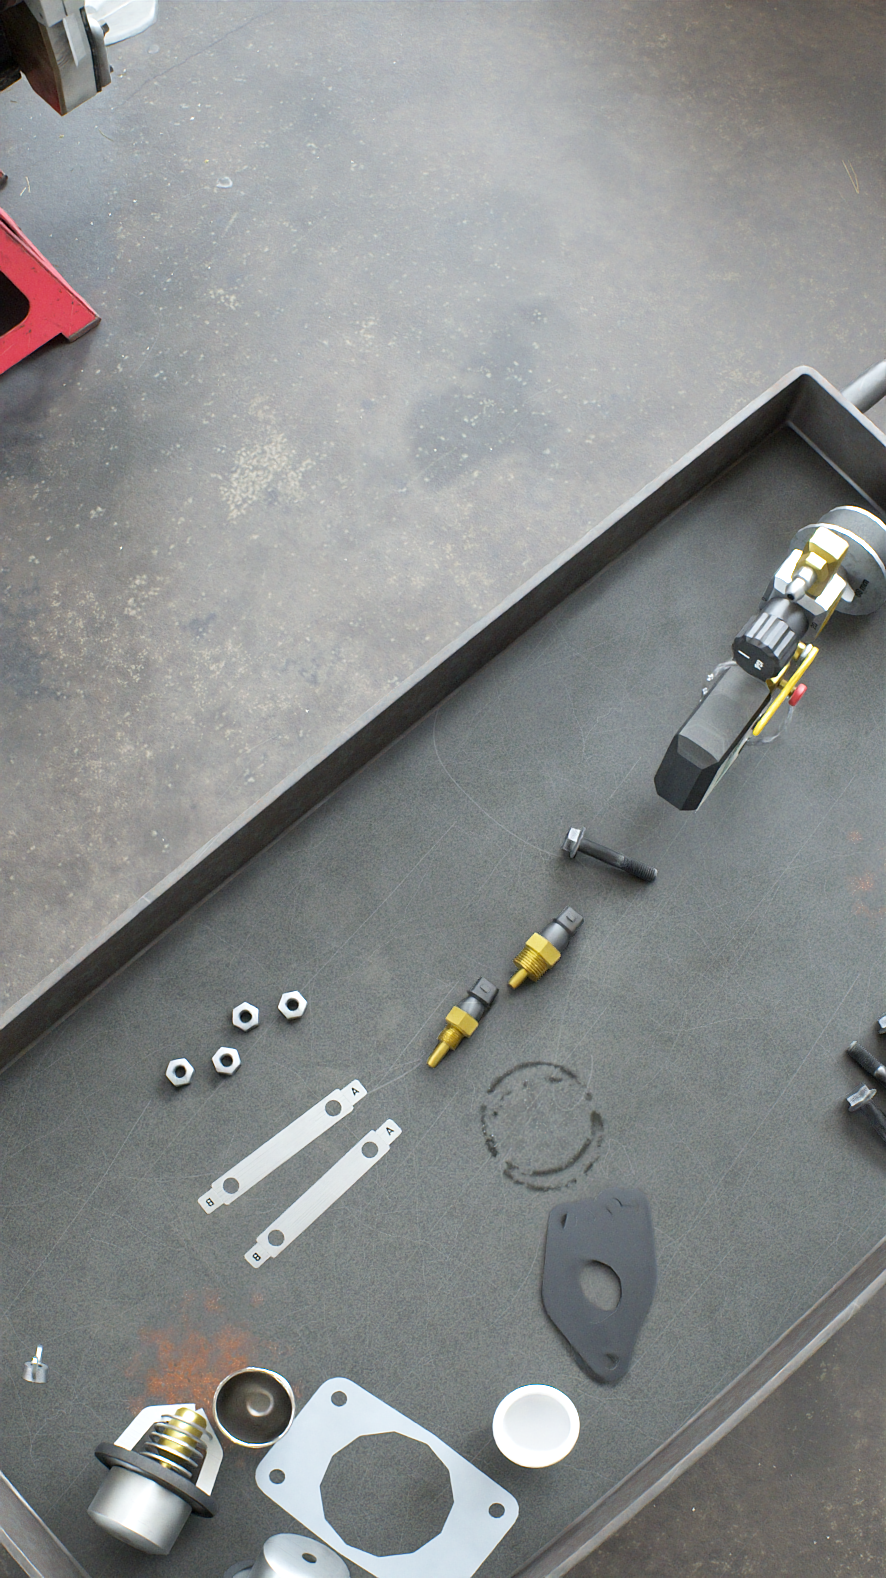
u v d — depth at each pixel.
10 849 1.965
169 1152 0.989
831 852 1.046
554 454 2.123
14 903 1.945
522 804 1.055
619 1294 0.963
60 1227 0.974
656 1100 0.999
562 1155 0.989
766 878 1.041
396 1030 1.012
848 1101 0.998
